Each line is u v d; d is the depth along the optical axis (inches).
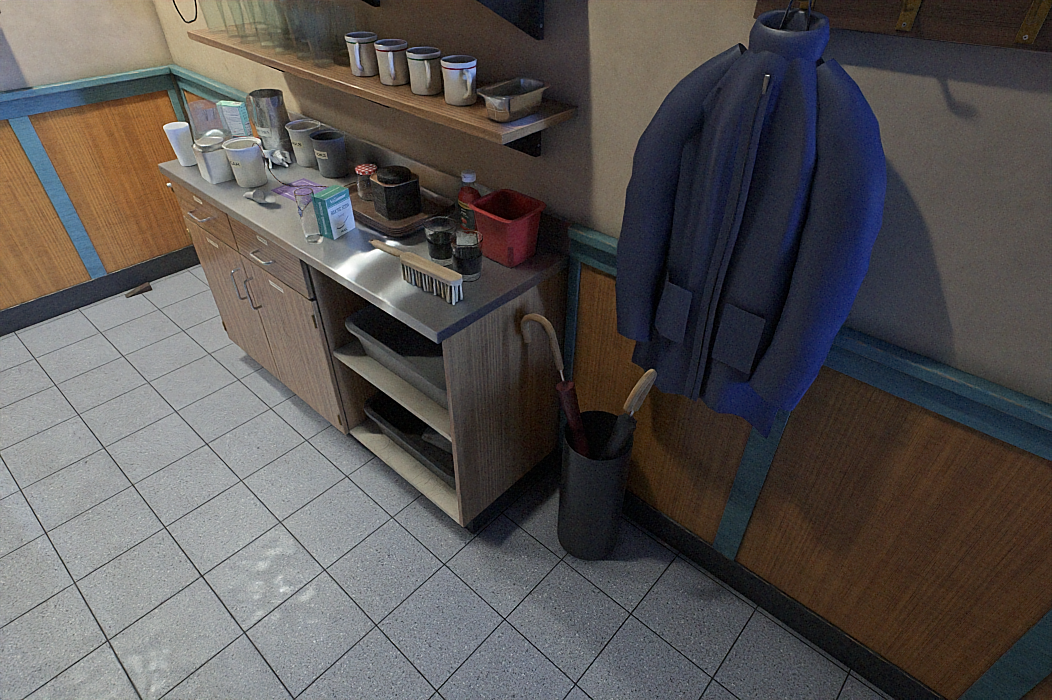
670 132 46.86
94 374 105.09
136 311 120.11
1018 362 42.88
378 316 79.47
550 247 68.37
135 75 110.97
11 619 71.09
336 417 87.12
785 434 58.48
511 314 64.03
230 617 71.01
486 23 60.81
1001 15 34.44
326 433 94.13
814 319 45.18
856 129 38.66
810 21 39.62
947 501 50.63
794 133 41.14
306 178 83.54
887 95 40.82
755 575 70.20
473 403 65.78
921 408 48.46
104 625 70.40
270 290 81.45
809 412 55.54
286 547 78.25
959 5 35.40
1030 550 47.98
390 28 70.70
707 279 50.43
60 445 92.19
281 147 89.86
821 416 54.89
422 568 75.88
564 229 65.57
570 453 67.00
